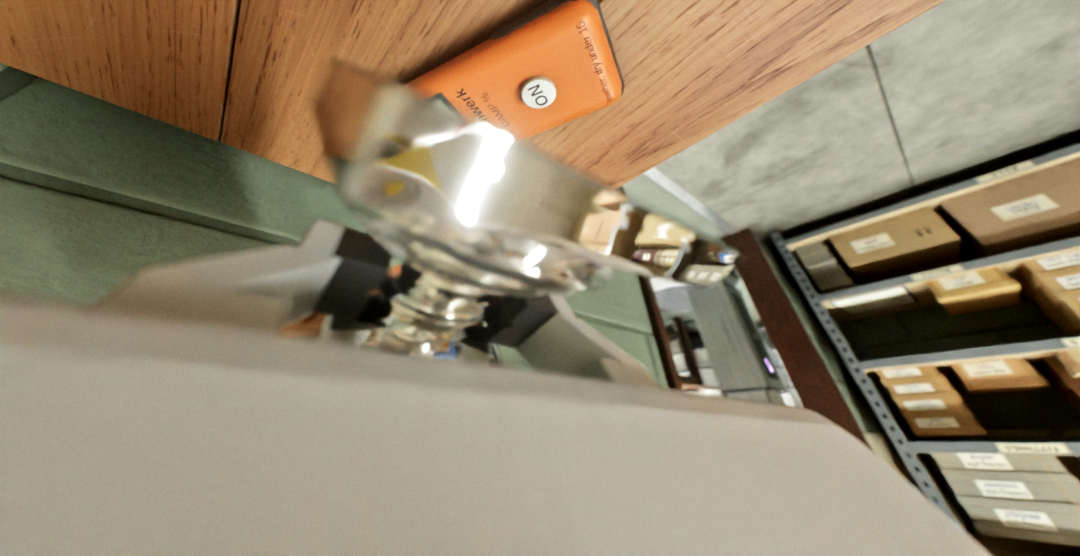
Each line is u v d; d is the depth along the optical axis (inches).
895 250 53.40
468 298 2.80
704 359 112.29
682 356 118.80
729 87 7.83
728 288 67.29
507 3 6.20
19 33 6.47
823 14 6.48
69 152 8.83
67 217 8.23
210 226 10.07
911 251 52.21
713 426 2.13
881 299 55.51
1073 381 41.37
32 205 7.97
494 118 7.45
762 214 60.56
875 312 62.52
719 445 1.97
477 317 2.96
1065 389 44.22
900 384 48.62
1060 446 36.61
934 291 48.36
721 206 58.09
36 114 8.79
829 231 59.34
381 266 2.48
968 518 49.25
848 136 44.54
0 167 7.98
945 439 53.22
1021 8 31.12
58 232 8.02
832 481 2.29
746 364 58.30
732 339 61.34
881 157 48.21
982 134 44.74
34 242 7.71
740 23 6.59
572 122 8.62
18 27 6.38
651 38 6.81
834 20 6.58
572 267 2.18
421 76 7.02
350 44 6.78
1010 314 53.27
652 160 9.91
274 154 9.38
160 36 6.57
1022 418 49.17
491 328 3.46
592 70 6.50
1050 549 41.21
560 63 6.36
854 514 2.06
